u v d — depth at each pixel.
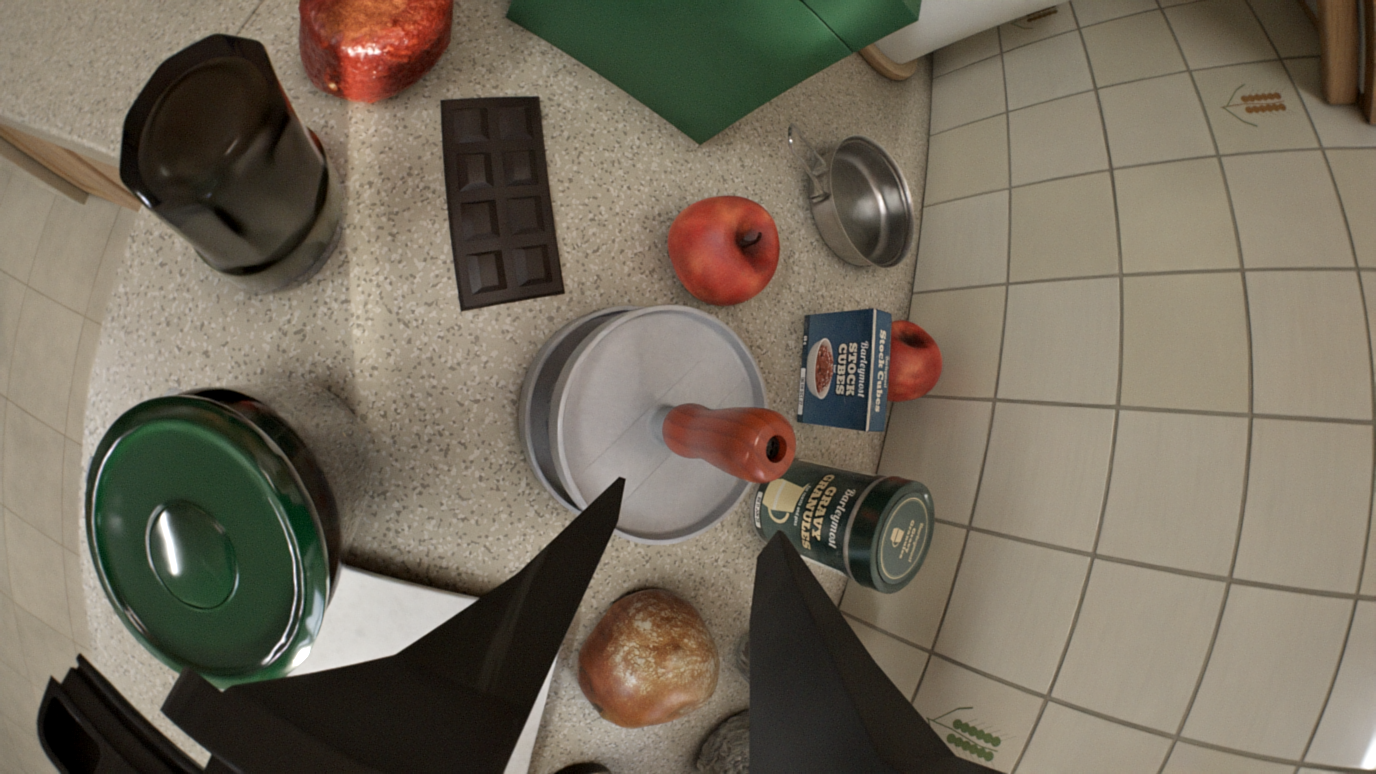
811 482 0.326
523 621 0.053
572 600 0.060
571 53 0.262
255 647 0.078
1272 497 0.153
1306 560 0.117
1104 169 0.308
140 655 0.113
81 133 0.078
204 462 0.074
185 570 0.068
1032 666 0.262
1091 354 0.299
